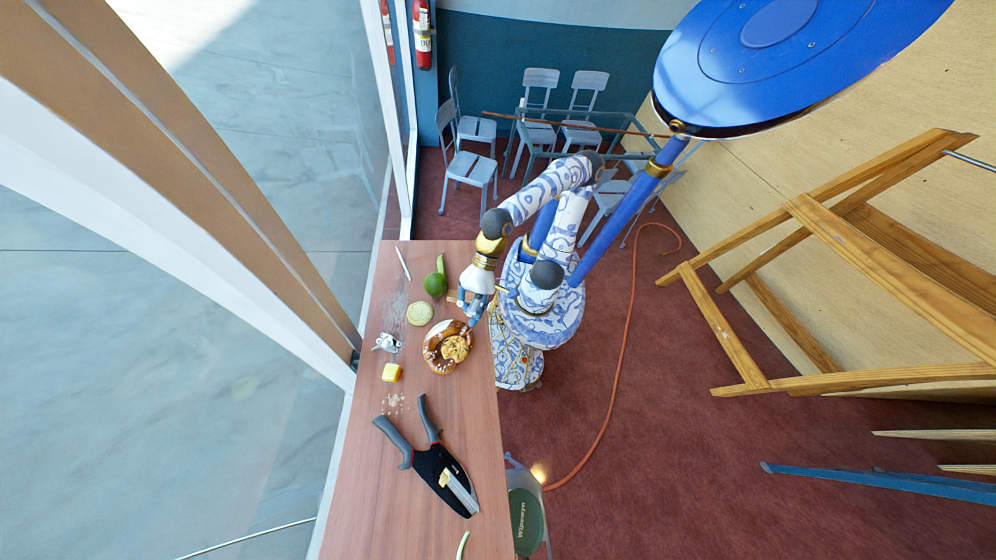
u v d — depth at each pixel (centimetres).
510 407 163.4
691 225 268.0
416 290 81.6
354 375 76.4
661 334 204.8
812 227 154.4
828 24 46.0
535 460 150.2
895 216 167.7
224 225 31.6
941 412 199.0
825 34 46.0
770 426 177.8
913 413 195.9
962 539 163.7
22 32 20.5
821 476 144.7
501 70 287.6
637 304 218.1
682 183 277.7
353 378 78.6
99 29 25.7
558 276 85.3
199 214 28.9
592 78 272.2
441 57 274.2
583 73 268.4
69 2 24.5
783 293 205.5
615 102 326.9
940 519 166.6
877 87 176.2
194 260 32.7
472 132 257.8
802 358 199.0
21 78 20.0
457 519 54.1
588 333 198.0
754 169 221.4
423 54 234.5
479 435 62.0
